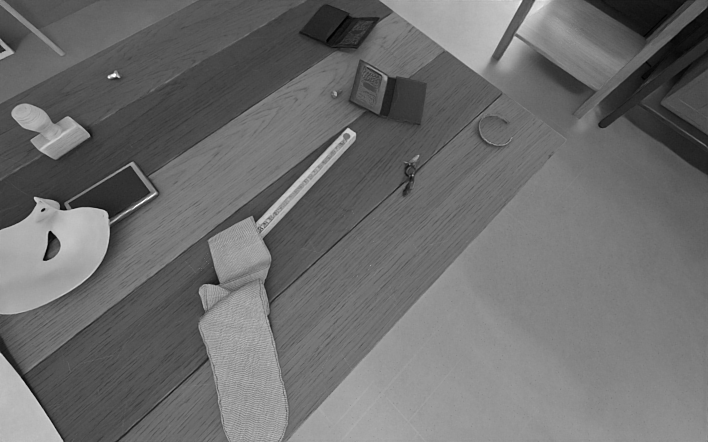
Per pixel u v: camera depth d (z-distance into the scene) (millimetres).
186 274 383
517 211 1373
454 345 1166
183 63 498
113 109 462
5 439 316
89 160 431
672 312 1248
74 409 329
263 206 419
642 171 1477
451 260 405
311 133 463
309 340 363
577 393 1128
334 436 1048
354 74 507
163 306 369
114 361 347
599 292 1263
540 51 1515
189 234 401
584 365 1163
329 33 528
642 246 1342
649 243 1348
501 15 1810
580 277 1281
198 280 381
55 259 378
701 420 1116
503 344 1175
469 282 1252
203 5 546
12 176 417
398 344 1158
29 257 379
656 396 1137
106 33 1622
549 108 1584
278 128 464
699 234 1375
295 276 389
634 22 1842
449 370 1135
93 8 1679
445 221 424
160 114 463
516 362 1155
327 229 412
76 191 414
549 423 1091
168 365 348
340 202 427
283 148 452
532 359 1162
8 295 341
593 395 1128
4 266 368
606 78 1462
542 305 1233
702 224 1393
